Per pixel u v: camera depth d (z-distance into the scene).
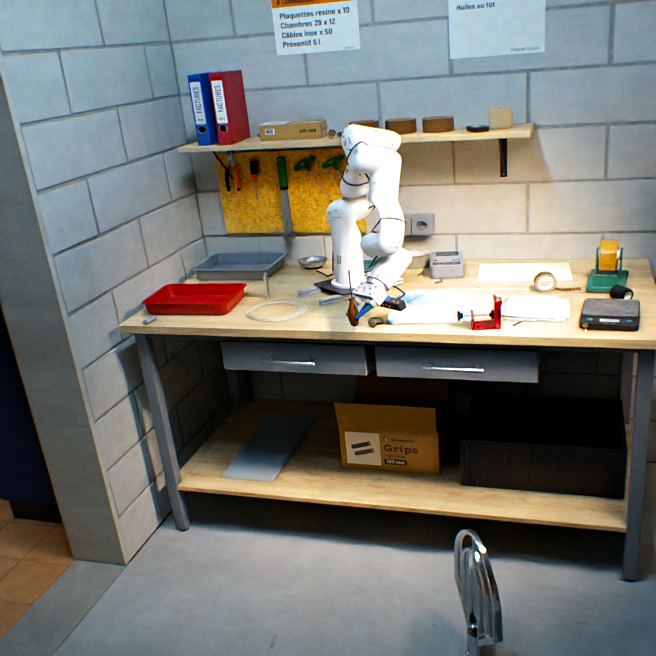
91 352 2.452
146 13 2.701
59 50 2.261
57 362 2.386
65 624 2.430
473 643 2.122
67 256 2.322
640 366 2.105
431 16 2.581
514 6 2.498
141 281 2.723
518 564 2.522
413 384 2.848
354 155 2.212
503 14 2.517
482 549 1.970
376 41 2.663
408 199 2.861
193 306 2.509
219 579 2.575
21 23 2.100
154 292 2.647
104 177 2.491
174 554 2.723
